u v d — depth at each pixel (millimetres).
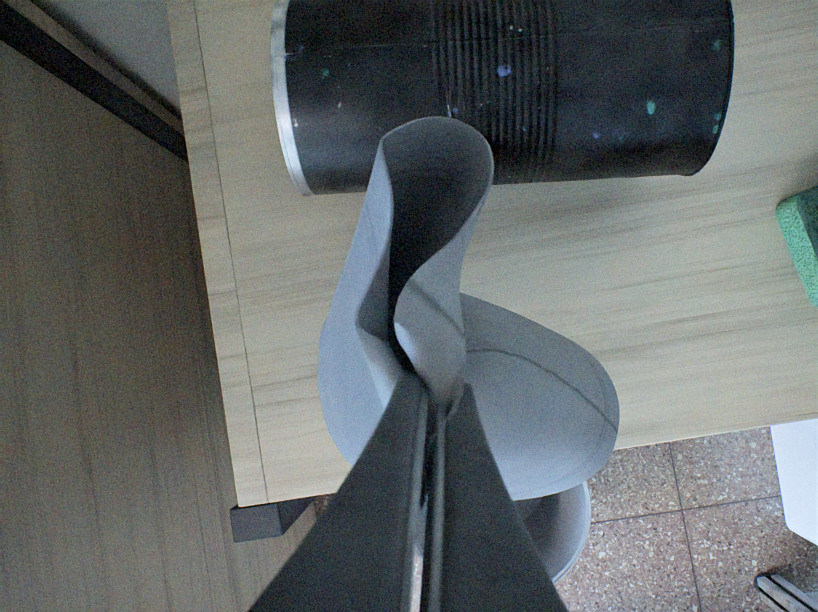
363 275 151
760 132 372
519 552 68
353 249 164
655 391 368
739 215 370
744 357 366
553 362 219
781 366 364
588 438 235
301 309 385
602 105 288
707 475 1207
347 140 301
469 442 84
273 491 380
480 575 65
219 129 395
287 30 293
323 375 194
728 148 373
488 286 378
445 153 166
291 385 383
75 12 587
